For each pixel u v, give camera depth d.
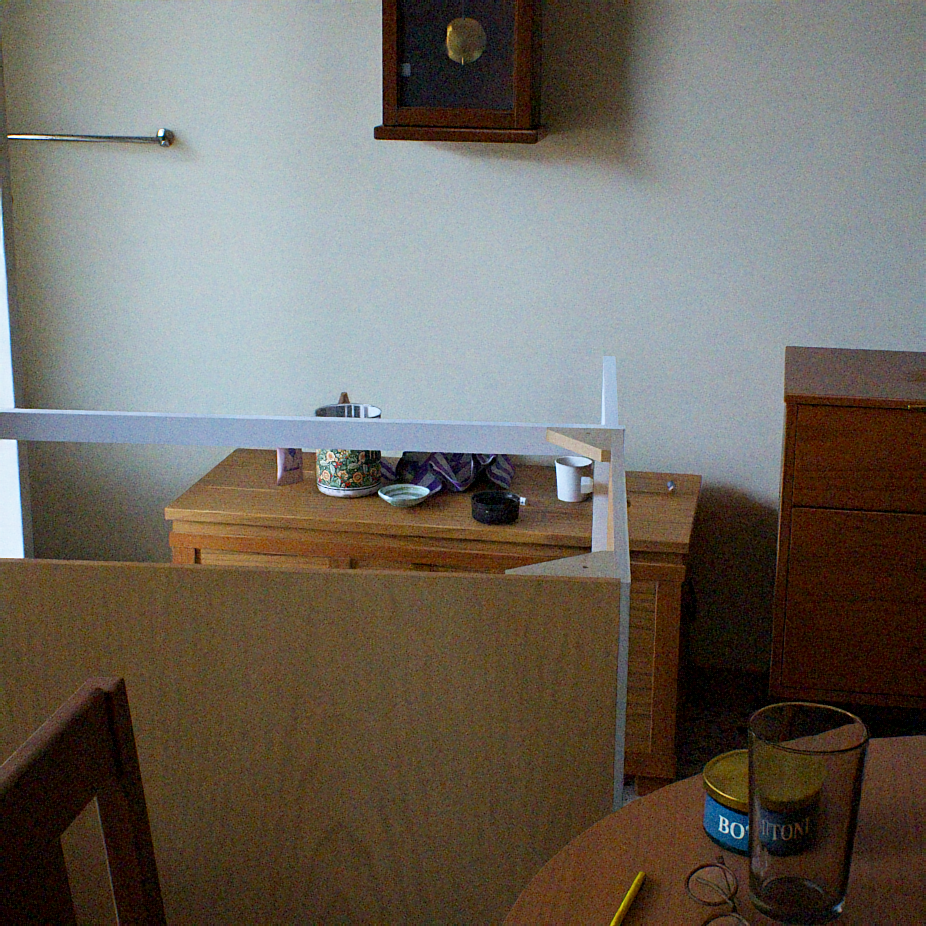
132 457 3.649
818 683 3.077
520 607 1.677
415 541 3.090
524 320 3.419
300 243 3.458
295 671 1.712
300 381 3.536
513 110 3.180
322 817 1.754
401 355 3.483
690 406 3.406
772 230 3.286
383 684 1.709
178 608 1.703
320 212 3.434
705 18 3.204
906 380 3.042
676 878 1.371
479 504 3.061
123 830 1.495
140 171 3.477
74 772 1.392
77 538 3.723
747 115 3.237
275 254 3.473
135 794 1.496
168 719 1.736
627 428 3.440
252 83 3.388
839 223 3.260
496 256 3.394
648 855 1.407
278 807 1.754
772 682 3.092
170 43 3.396
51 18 3.425
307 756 1.736
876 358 3.217
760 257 3.304
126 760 1.482
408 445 2.255
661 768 3.116
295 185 3.428
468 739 1.719
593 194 3.328
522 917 1.312
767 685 3.523
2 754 1.760
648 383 3.408
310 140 3.398
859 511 2.981
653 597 3.039
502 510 3.056
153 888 1.523
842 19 3.162
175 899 1.792
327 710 1.721
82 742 1.410
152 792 1.760
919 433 2.926
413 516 3.114
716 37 3.210
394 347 3.481
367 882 1.770
